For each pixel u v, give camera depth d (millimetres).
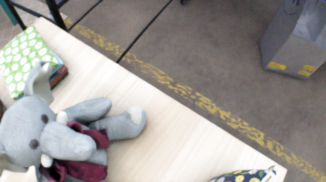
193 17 1643
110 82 429
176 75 1374
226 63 1445
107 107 340
